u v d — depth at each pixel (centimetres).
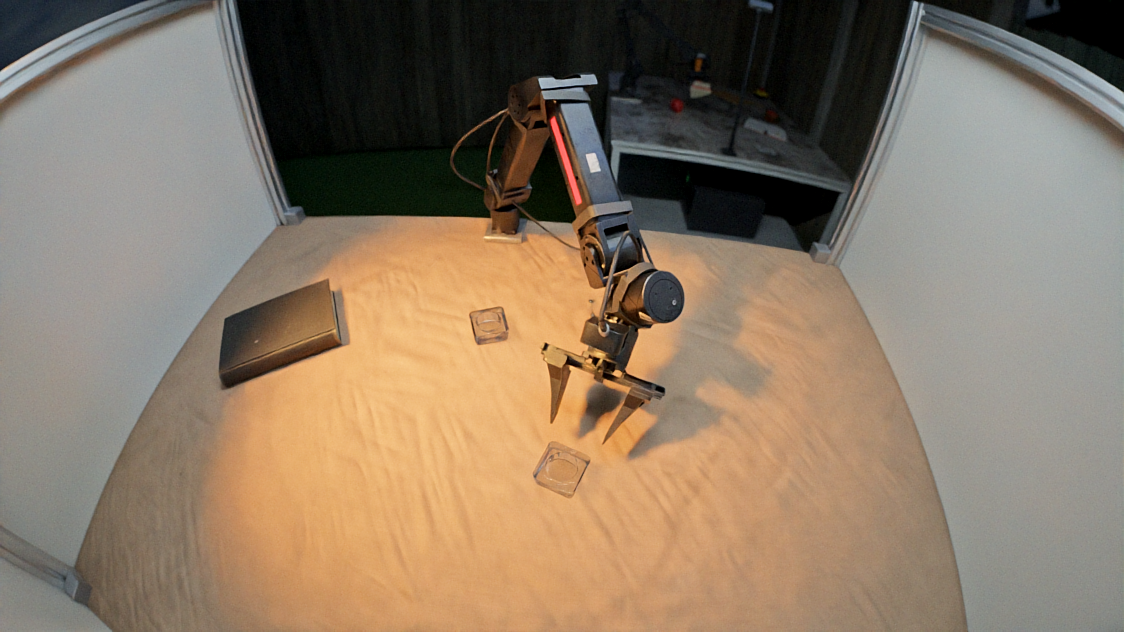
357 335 68.5
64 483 32.0
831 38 164.8
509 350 67.3
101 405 42.8
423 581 42.3
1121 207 14.4
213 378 60.0
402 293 76.1
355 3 230.8
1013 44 24.5
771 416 59.2
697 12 229.5
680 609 40.6
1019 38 22.6
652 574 43.8
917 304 59.1
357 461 52.5
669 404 60.9
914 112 54.8
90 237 38.7
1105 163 15.7
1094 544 14.2
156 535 38.9
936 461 49.4
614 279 51.8
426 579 42.5
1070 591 15.2
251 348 60.9
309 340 62.8
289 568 40.8
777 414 59.5
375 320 71.1
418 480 51.4
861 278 78.1
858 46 143.1
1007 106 31.4
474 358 66.0
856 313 76.4
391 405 59.2
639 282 47.6
